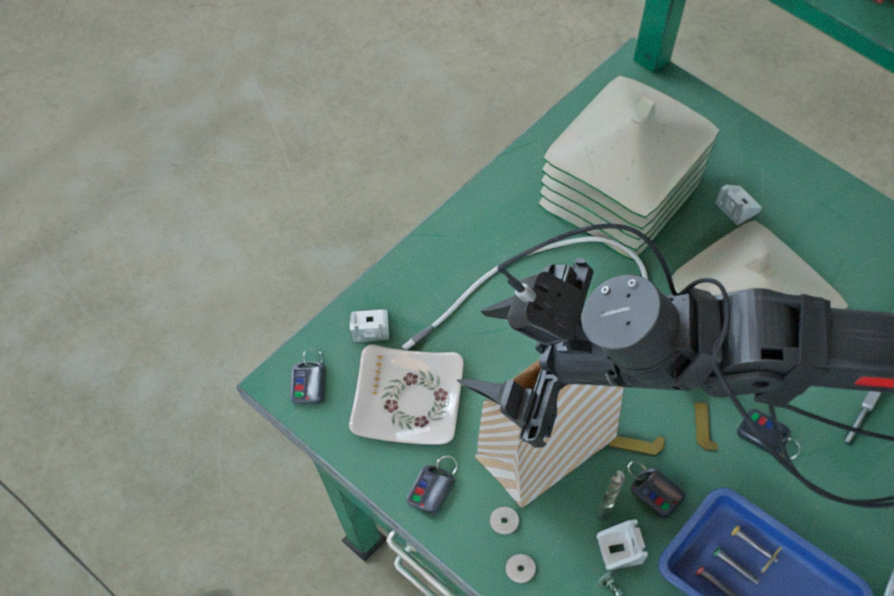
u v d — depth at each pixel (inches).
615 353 31.14
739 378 31.44
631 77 59.54
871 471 49.34
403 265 54.55
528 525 48.51
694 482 49.26
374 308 53.50
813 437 50.11
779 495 48.92
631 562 46.88
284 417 51.02
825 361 30.80
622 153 50.63
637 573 47.47
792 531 47.19
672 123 51.42
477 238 55.17
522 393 35.29
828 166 56.72
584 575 47.48
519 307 32.57
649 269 54.19
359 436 50.53
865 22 35.69
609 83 53.83
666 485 48.72
